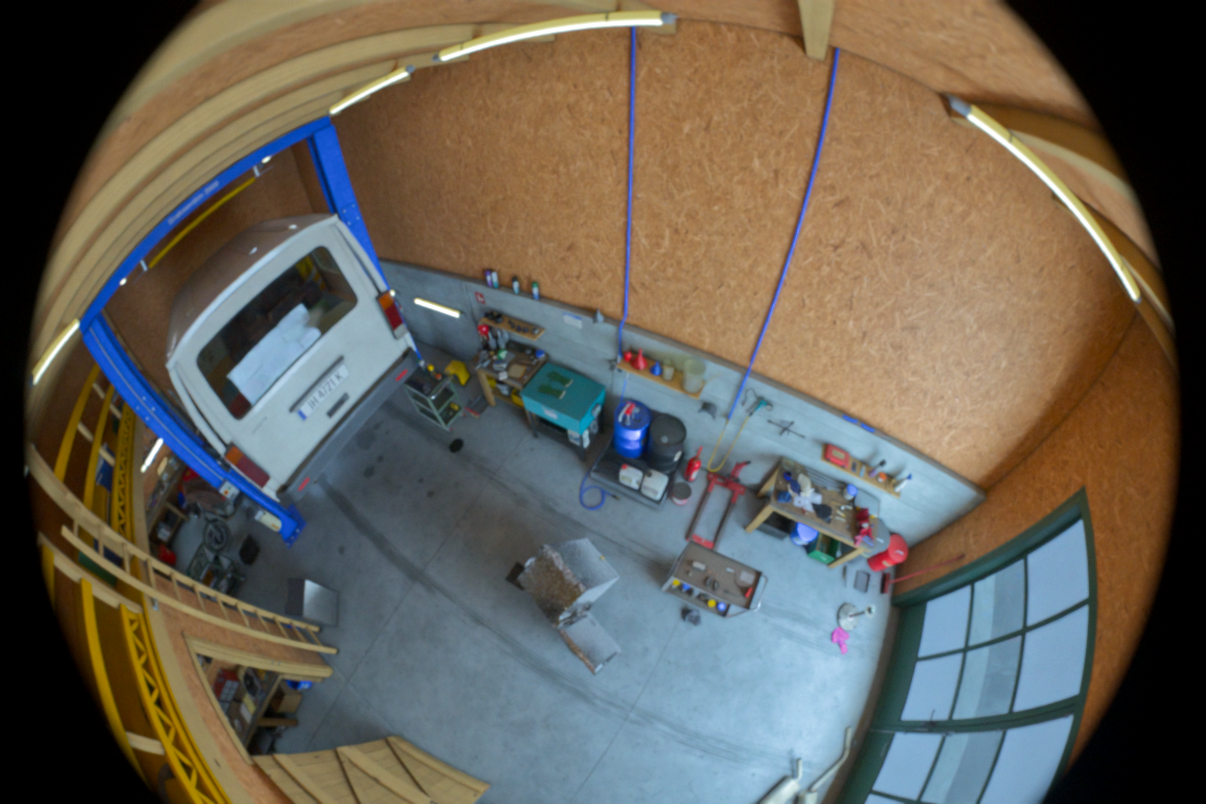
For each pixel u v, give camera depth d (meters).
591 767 2.318
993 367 1.505
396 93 2.199
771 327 2.568
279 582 3.156
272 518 3.112
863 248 1.711
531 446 4.494
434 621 3.167
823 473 3.229
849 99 1.075
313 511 3.834
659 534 3.796
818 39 0.644
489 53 1.693
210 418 1.283
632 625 3.213
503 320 4.000
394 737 2.233
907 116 0.925
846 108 1.130
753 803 1.907
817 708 2.472
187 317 1.055
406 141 2.697
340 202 2.734
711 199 2.066
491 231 3.261
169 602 0.879
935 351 1.809
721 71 1.335
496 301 3.938
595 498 4.067
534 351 4.230
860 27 0.470
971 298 1.378
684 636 3.122
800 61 1.051
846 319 2.139
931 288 1.559
